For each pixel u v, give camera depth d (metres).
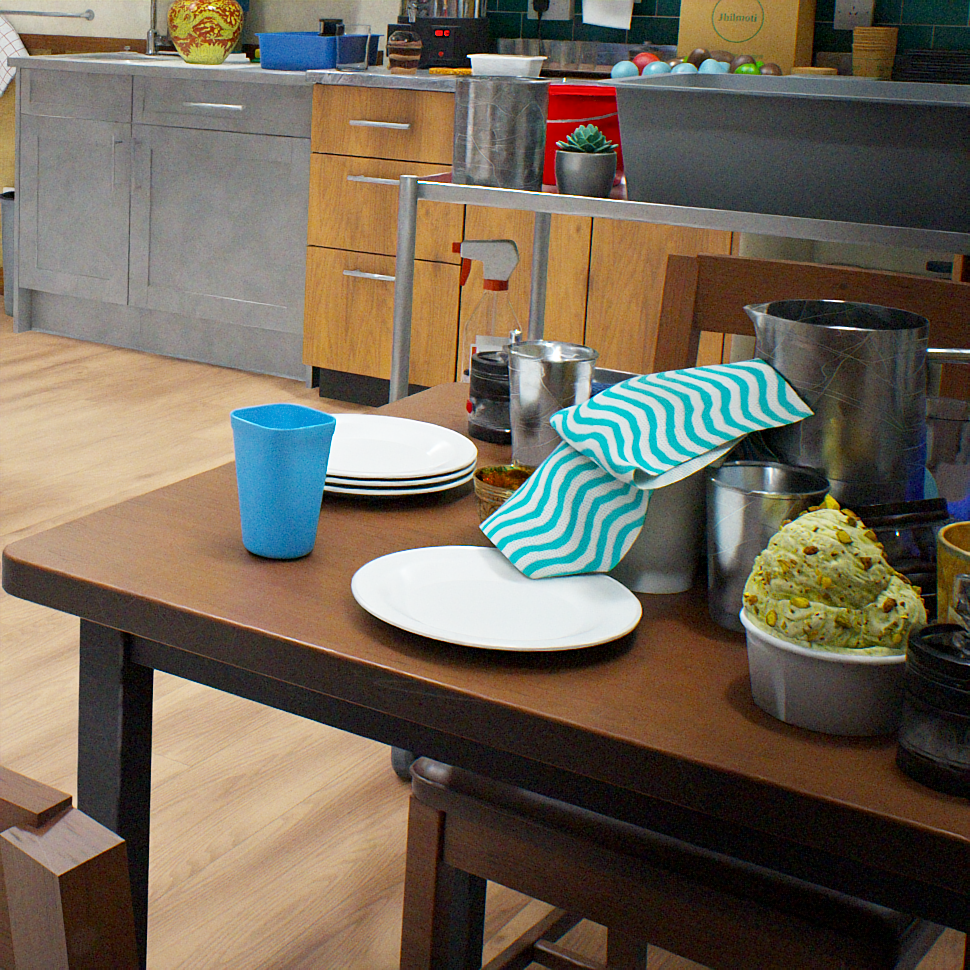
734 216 2.154
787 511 1.067
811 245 4.338
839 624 0.938
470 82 2.384
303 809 2.418
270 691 1.151
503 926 2.129
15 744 2.605
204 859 2.278
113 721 1.231
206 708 2.742
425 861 1.570
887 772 0.909
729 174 2.215
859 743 0.943
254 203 4.891
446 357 4.415
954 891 0.894
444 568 1.176
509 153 2.374
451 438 1.435
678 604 1.146
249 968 2.031
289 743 2.623
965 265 3.659
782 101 2.151
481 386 1.533
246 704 2.760
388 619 1.066
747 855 0.960
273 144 4.817
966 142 2.035
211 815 2.396
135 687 1.236
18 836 0.589
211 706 2.750
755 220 2.139
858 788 0.890
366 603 1.089
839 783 0.895
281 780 2.503
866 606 0.943
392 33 4.671
